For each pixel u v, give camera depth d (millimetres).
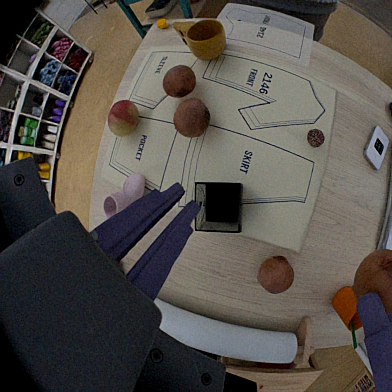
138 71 322
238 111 323
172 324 263
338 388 1355
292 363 1038
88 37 1167
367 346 72
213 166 330
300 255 335
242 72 317
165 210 102
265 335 286
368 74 301
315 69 310
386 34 1023
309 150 322
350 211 326
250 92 319
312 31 300
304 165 324
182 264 344
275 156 326
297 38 305
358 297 120
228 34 311
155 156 333
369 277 112
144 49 318
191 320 282
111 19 1144
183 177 333
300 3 358
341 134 317
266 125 323
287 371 879
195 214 124
